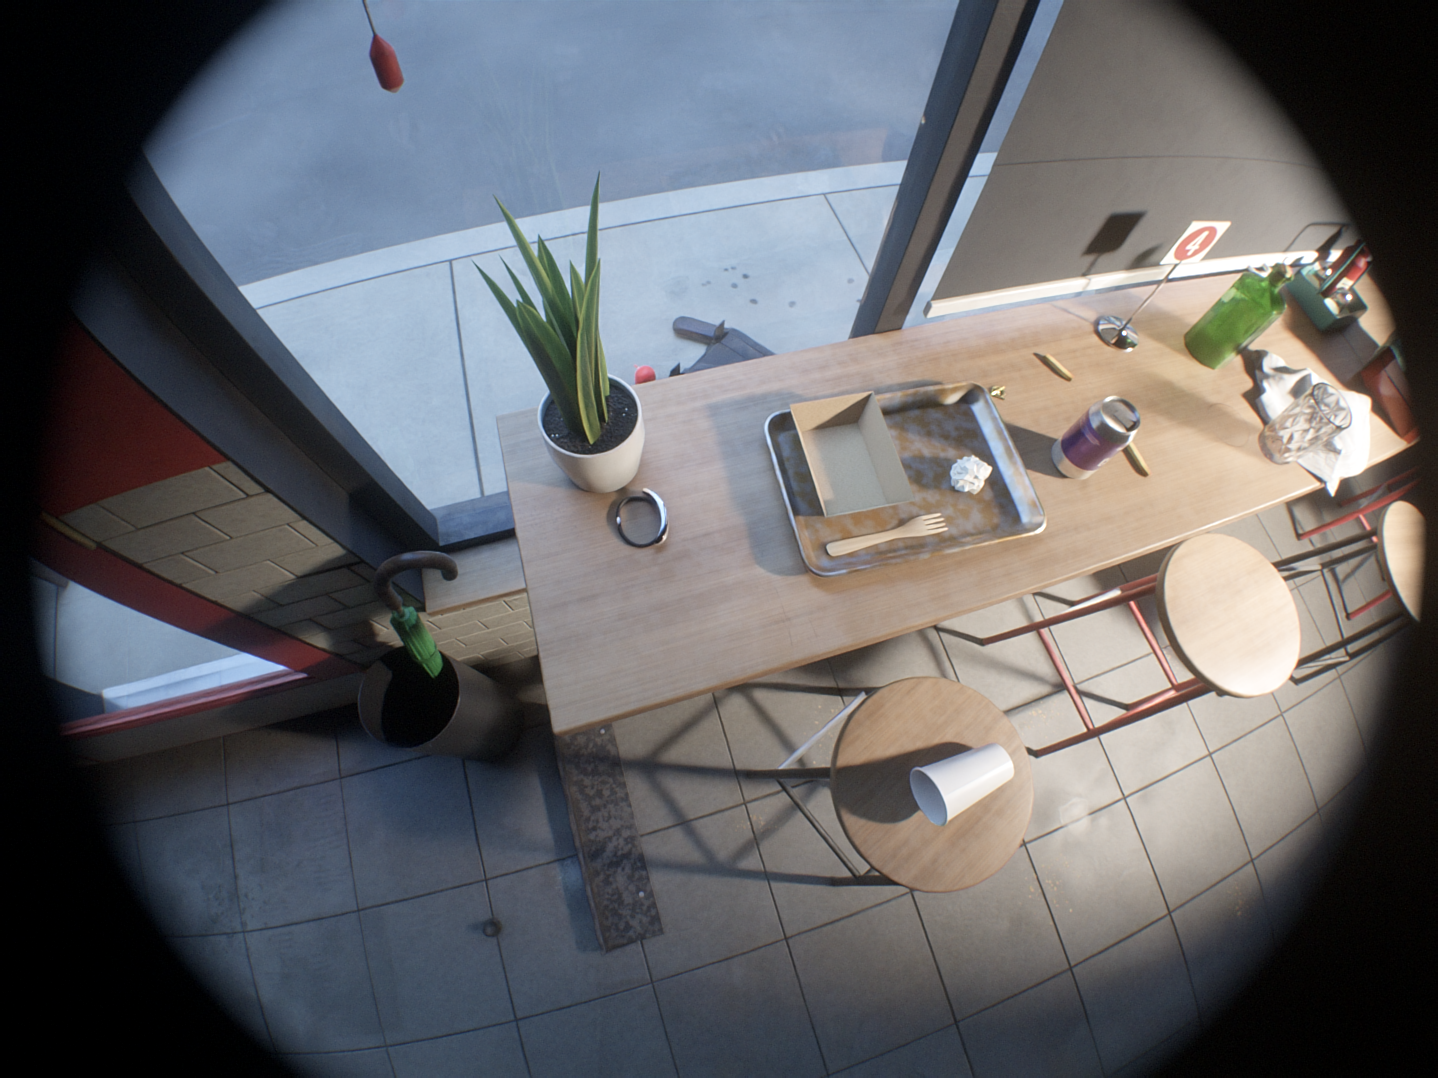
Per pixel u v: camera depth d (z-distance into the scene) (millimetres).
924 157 658
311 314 2045
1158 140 649
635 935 1357
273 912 1313
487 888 1385
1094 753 1578
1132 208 755
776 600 721
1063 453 783
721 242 2263
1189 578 1081
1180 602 1059
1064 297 2256
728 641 698
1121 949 1376
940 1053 1277
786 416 805
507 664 1601
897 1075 1256
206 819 1383
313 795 1435
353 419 1878
